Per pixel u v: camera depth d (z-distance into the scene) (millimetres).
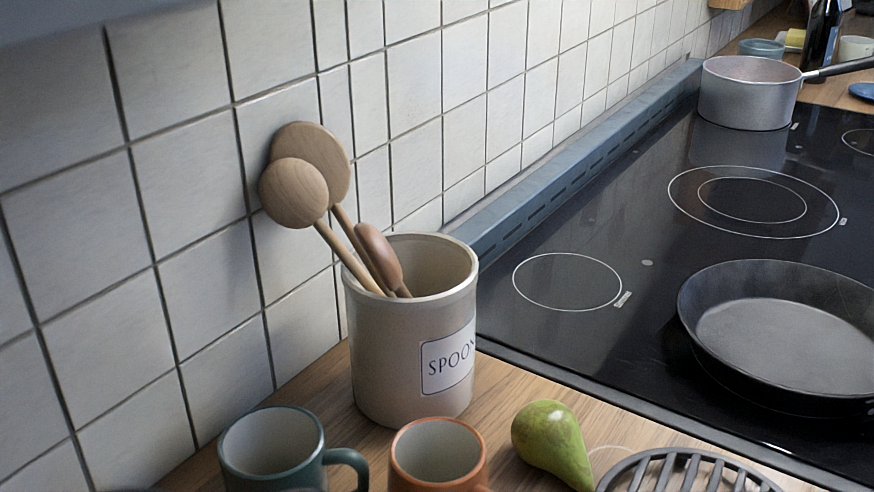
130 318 593
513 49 993
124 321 589
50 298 529
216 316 673
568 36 1122
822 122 1434
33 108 481
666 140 1357
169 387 649
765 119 1378
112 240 559
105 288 566
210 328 671
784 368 788
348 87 737
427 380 694
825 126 1415
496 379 794
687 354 818
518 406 757
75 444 584
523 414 674
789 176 1219
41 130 490
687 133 1386
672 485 664
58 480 577
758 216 1098
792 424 721
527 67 1040
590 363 807
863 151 1309
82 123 513
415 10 792
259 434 632
